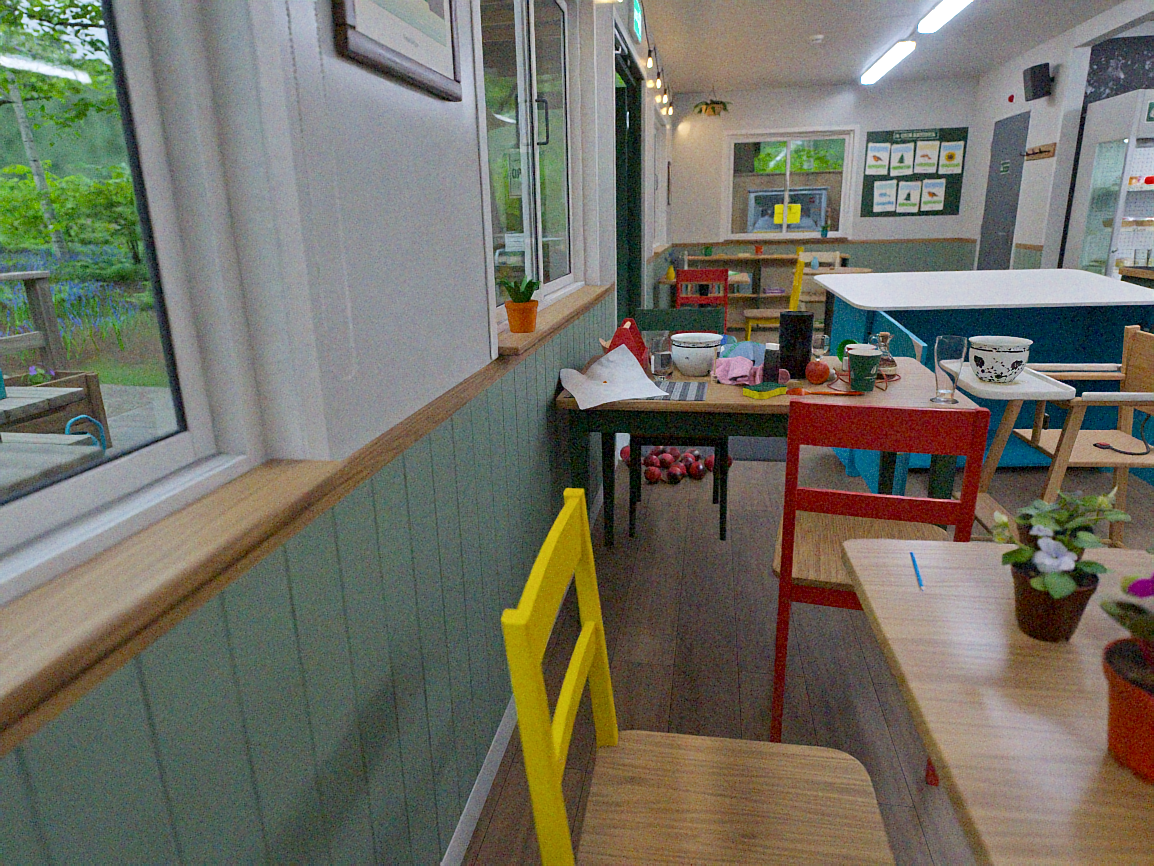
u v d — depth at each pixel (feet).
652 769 3.593
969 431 4.712
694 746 3.741
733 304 27.195
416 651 4.038
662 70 19.115
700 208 26.535
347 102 3.147
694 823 3.268
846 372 7.695
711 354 7.544
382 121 3.480
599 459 10.617
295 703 2.845
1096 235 18.249
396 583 3.751
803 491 5.220
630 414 6.943
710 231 26.692
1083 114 17.967
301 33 2.787
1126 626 2.022
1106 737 2.331
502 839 5.064
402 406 3.797
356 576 3.314
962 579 3.348
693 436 9.203
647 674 6.844
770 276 26.683
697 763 3.625
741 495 11.129
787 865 3.045
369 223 3.378
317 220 2.935
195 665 2.277
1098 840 1.954
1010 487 11.164
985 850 1.942
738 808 3.344
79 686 1.849
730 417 6.776
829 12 15.712
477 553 5.062
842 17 16.146
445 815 4.568
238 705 2.512
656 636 7.458
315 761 3.016
